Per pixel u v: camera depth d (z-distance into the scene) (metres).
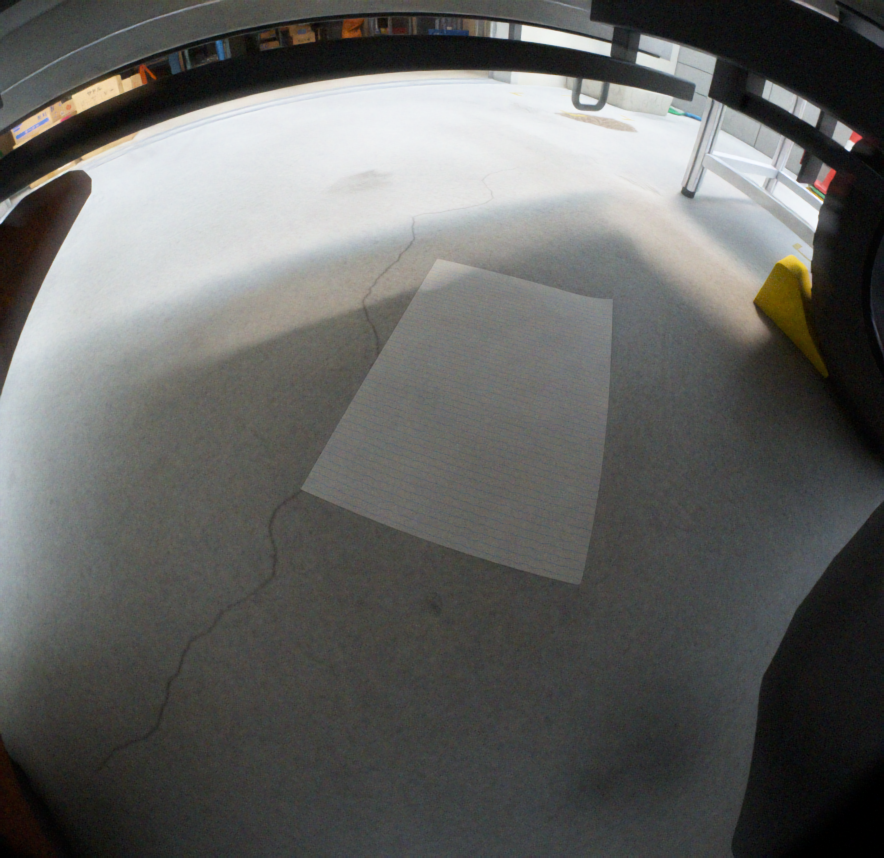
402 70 0.298
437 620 0.254
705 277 0.532
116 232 0.685
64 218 0.137
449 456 0.346
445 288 0.498
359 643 0.243
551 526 0.298
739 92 0.261
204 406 0.385
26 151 0.187
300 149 0.903
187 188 0.795
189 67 2.831
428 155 0.831
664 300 0.488
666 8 0.242
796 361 0.407
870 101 0.090
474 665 0.229
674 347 0.427
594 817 0.122
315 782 0.164
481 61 0.313
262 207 0.678
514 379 0.400
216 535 0.297
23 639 0.193
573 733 0.182
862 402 0.299
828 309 0.338
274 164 0.838
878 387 0.265
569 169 0.802
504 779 0.163
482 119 1.084
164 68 6.676
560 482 0.324
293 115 1.202
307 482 0.331
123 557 0.274
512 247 0.563
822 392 0.365
